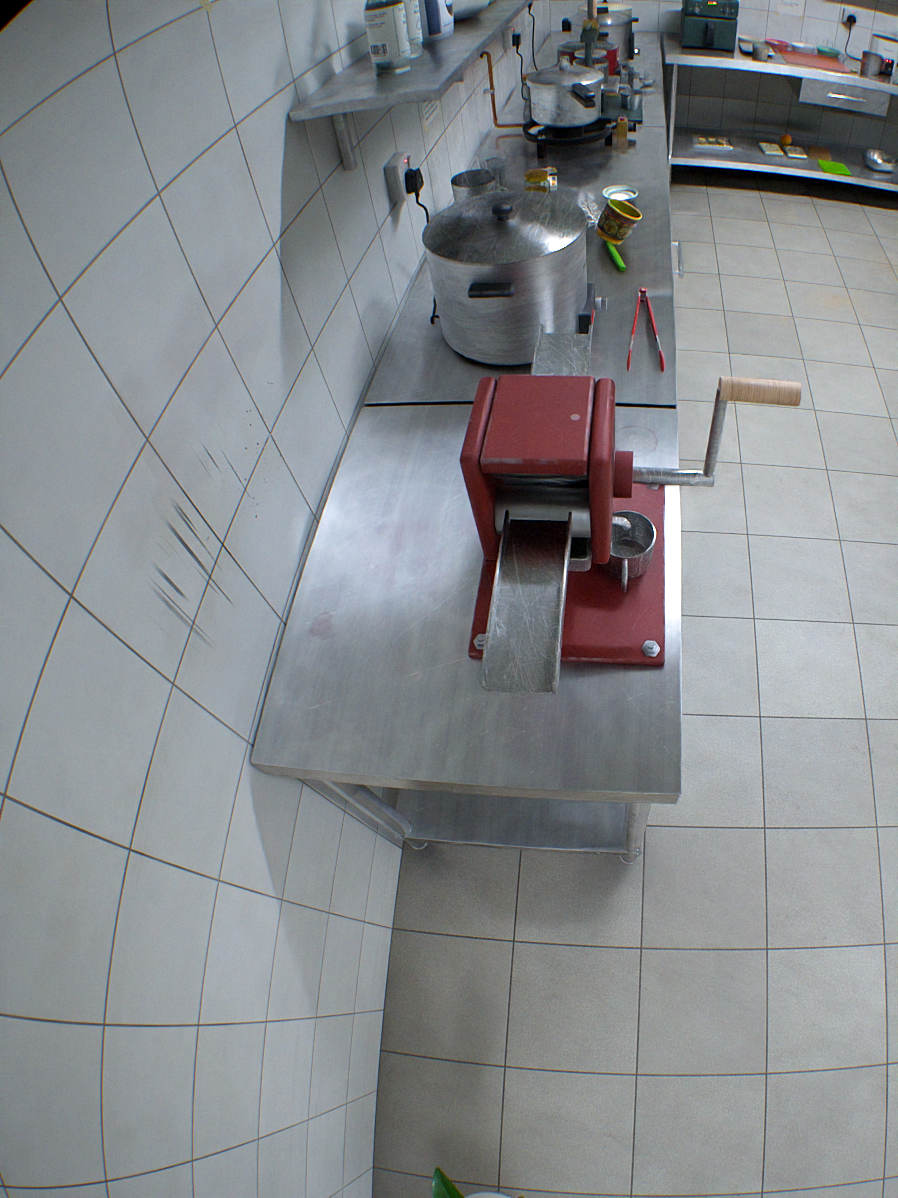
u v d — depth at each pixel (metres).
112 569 0.568
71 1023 0.443
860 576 1.959
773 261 2.817
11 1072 0.332
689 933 1.477
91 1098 0.435
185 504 0.689
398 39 0.722
